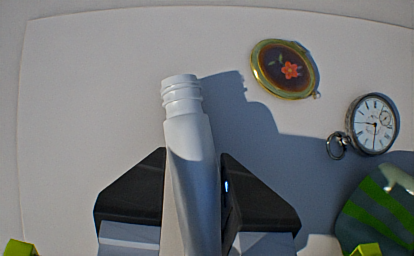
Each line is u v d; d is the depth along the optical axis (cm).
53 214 19.3
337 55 21.6
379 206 18.5
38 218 19.1
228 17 21.0
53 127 19.6
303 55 20.7
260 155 20.6
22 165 19.3
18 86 19.8
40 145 19.5
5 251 10.2
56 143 19.6
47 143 19.5
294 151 20.8
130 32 20.4
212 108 20.6
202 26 20.8
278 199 13.3
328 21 21.7
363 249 11.4
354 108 20.4
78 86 19.9
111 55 20.2
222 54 20.8
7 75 20.8
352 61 21.6
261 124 20.8
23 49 19.7
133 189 12.5
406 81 22.0
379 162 21.4
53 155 19.5
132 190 12.4
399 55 22.1
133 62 20.3
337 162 21.1
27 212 19.1
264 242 11.4
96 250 19.4
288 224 11.7
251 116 20.7
